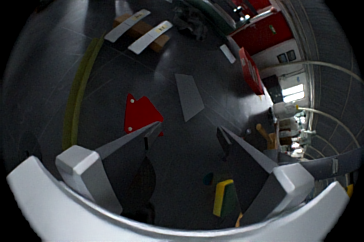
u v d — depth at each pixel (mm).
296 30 1169
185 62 256
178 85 228
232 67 421
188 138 221
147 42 175
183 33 279
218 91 313
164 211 161
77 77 116
